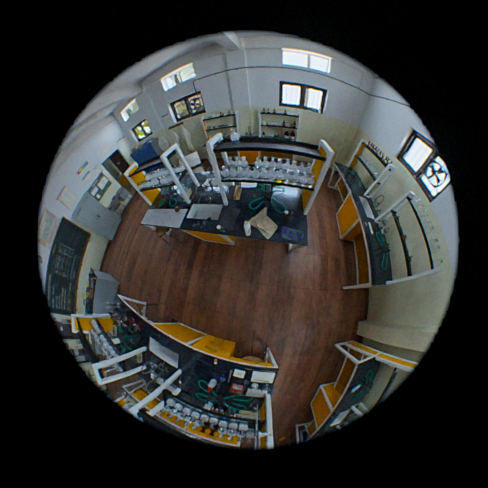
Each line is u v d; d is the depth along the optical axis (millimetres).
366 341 881
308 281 1687
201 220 1331
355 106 754
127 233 2486
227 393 508
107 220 2091
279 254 1915
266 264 1868
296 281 1711
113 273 1971
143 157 2641
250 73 803
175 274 1899
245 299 1670
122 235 2492
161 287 1803
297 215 1255
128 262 2078
